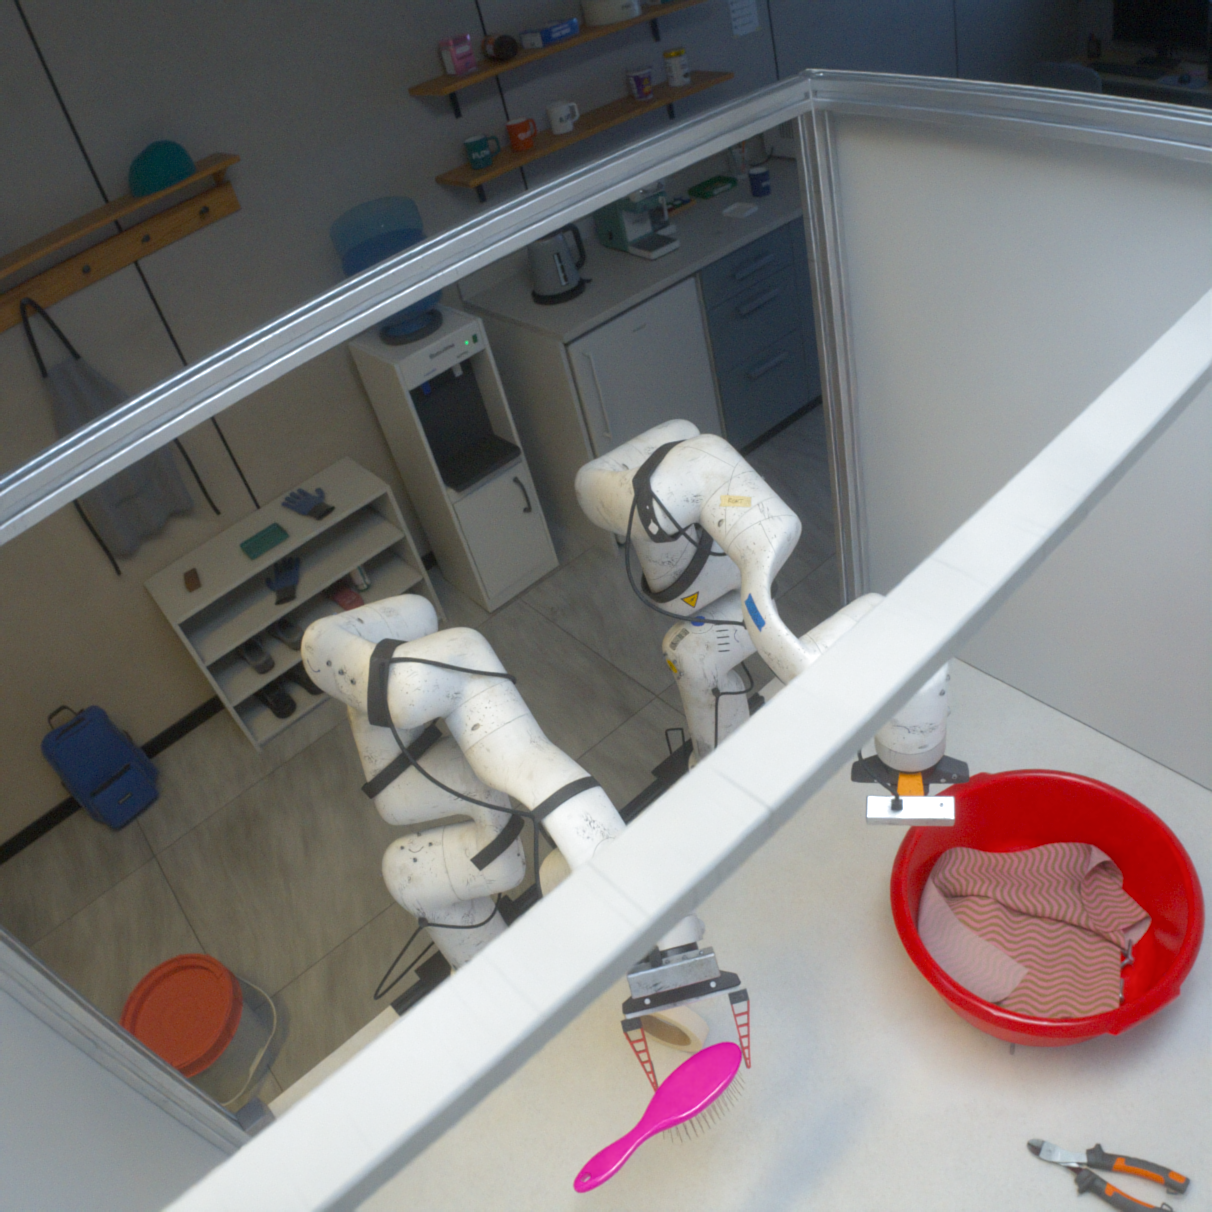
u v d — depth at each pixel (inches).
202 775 122.72
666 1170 44.05
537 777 37.85
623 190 40.04
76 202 93.55
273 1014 90.53
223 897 106.92
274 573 123.53
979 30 174.88
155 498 111.41
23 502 29.45
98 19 86.58
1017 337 46.08
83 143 91.34
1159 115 32.75
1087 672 55.43
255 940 101.60
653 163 40.88
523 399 132.28
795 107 44.45
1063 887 48.89
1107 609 51.50
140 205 91.47
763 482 41.20
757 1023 48.82
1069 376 44.99
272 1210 10.28
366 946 98.48
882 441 58.10
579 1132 46.33
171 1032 84.00
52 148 89.52
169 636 122.36
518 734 39.31
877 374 55.13
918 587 15.80
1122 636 51.69
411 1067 11.41
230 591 123.48
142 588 117.23
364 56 106.63
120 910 108.25
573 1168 44.98
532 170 128.19
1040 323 44.53
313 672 40.74
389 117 112.13
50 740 110.29
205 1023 84.18
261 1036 89.79
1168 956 42.80
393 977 95.09
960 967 47.74
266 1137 11.00
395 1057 11.55
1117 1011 39.26
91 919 108.00
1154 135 33.66
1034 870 50.91
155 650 121.79
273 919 103.30
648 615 127.68
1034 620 56.59
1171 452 42.80
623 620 127.98
